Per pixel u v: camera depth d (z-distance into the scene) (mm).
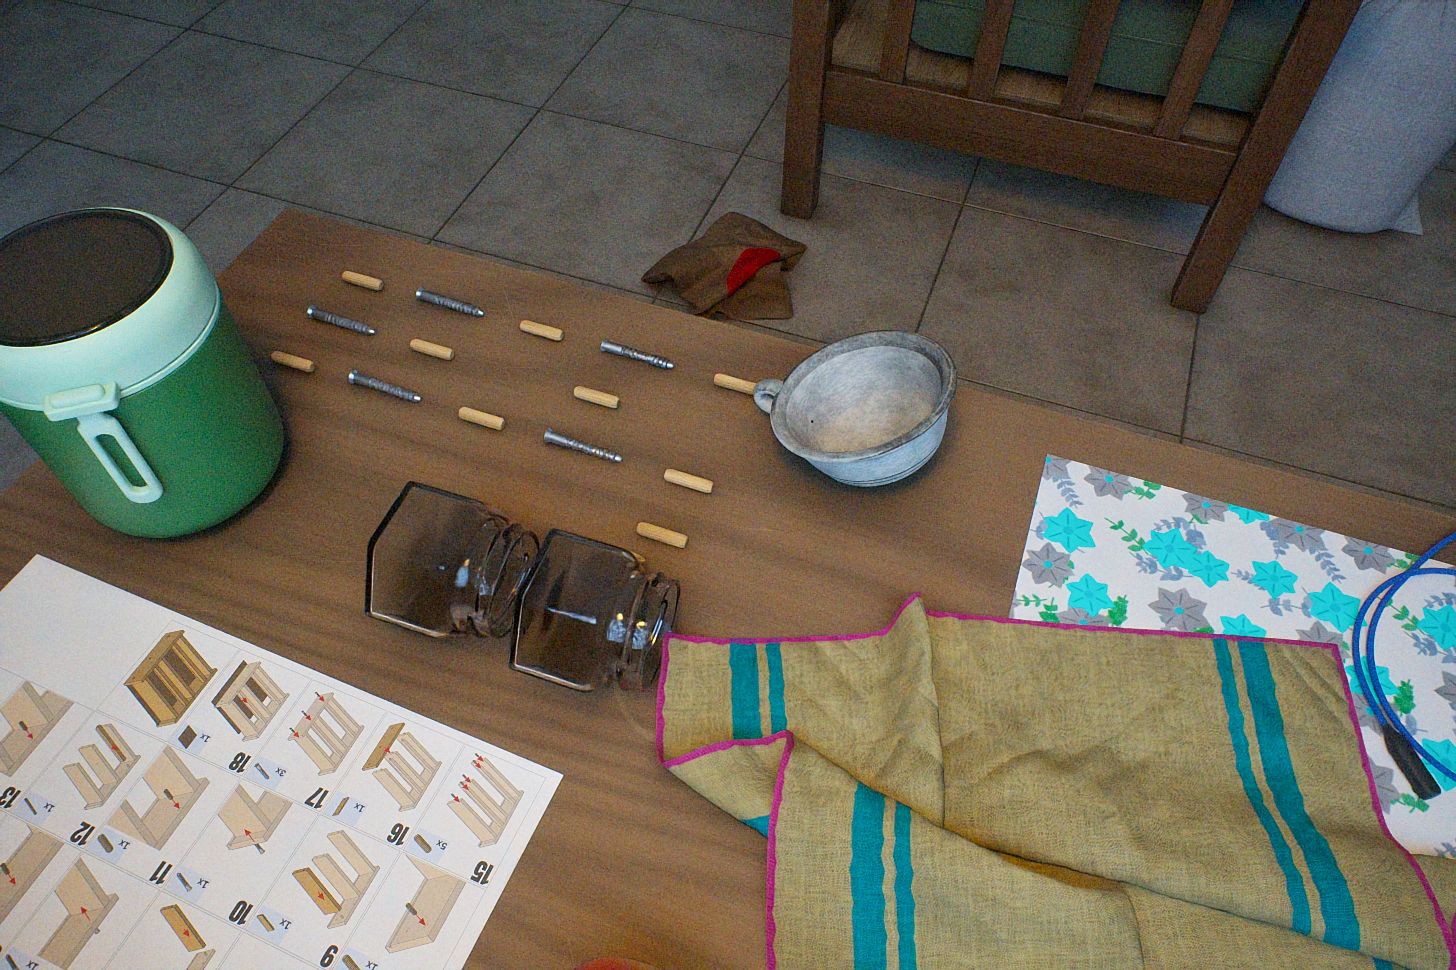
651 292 1845
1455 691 545
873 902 470
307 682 547
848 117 1787
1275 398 1693
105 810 506
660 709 537
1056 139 1681
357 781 515
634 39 2354
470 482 629
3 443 1633
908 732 513
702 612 574
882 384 645
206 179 2043
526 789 512
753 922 475
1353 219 1903
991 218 1970
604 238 1934
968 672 550
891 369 638
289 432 653
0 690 544
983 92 1670
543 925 474
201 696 542
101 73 2269
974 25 1650
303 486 627
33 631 566
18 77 2259
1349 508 618
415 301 725
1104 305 1826
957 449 645
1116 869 472
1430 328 1792
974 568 592
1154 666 552
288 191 2018
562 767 520
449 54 2315
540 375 682
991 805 495
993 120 1695
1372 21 1698
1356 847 480
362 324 703
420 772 518
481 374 683
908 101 1724
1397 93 1728
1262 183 1597
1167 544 601
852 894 473
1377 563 593
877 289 1850
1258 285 1858
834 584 585
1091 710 537
